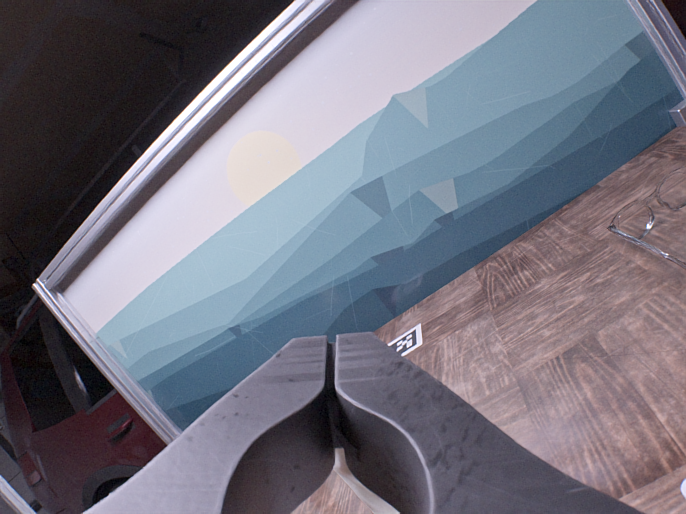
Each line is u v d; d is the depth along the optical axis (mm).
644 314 379
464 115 752
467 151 770
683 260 398
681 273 385
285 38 732
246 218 886
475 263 828
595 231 594
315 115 800
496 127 748
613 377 344
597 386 349
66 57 2706
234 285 938
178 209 909
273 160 840
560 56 692
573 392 365
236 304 951
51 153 3621
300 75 782
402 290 871
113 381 1044
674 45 621
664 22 611
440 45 724
